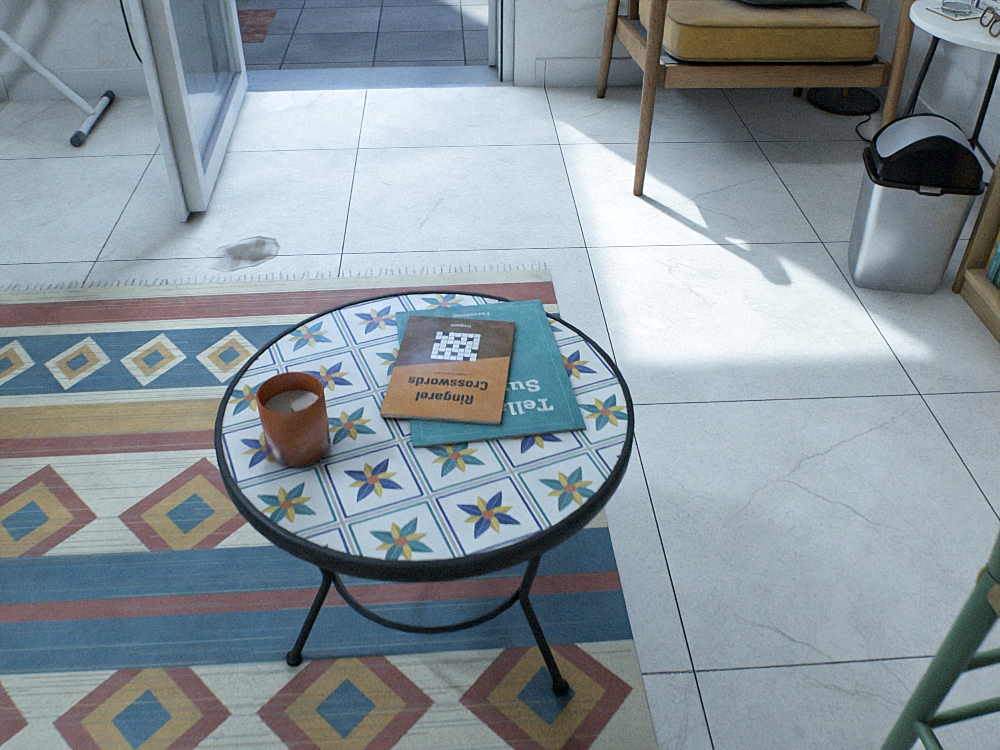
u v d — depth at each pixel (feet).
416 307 4.327
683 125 9.387
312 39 11.416
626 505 5.223
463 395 3.768
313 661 4.388
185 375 6.105
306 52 11.043
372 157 8.749
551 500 3.357
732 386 6.068
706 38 7.398
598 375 3.932
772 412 5.863
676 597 4.716
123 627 4.526
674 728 4.136
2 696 4.208
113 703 4.193
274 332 6.493
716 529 5.082
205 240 7.520
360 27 11.783
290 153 8.816
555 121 9.437
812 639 4.512
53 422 5.726
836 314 6.733
